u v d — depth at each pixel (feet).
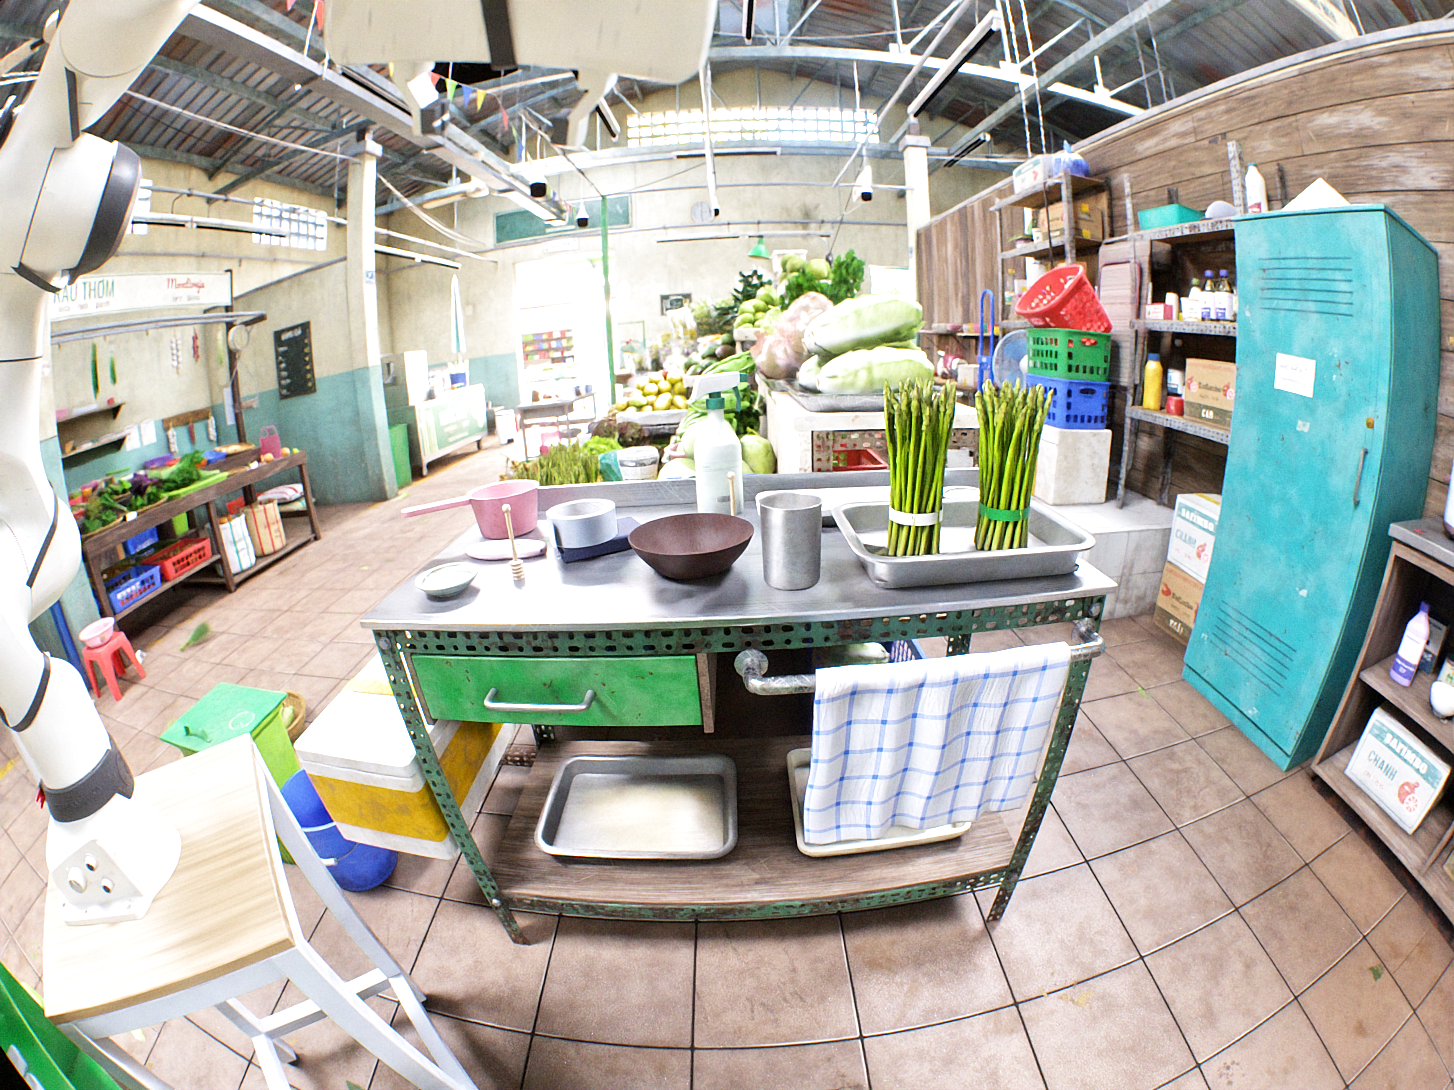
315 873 1.830
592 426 11.478
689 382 10.353
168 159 8.433
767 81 23.250
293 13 7.216
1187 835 3.240
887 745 2.114
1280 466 3.736
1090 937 2.675
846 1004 2.568
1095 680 5.559
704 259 26.189
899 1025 2.377
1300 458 3.463
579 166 20.188
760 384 8.647
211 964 0.678
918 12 15.108
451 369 21.364
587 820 3.380
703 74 8.431
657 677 2.258
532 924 3.107
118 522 5.338
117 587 5.733
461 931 2.940
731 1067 2.182
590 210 25.013
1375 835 2.148
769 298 11.226
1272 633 3.847
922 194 17.258
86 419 7.773
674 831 3.315
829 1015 2.503
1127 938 2.567
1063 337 6.862
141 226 8.707
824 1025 2.437
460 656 2.217
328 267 12.780
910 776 2.200
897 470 2.449
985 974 2.619
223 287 9.237
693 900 2.787
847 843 3.160
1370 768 2.485
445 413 18.950
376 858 3.151
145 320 6.087
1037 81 11.194
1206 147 4.866
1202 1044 1.569
